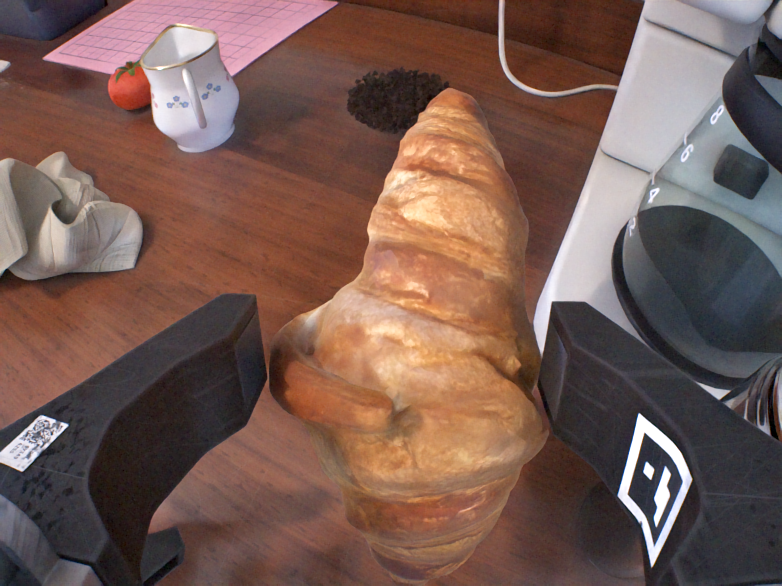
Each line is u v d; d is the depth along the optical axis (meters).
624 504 0.086
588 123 0.409
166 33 0.349
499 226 0.118
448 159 0.120
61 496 0.056
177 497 0.232
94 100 0.451
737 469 0.061
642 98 0.266
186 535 0.220
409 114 0.392
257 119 0.411
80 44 0.540
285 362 0.112
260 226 0.338
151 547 0.145
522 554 0.217
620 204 0.290
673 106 0.258
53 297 0.304
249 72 0.460
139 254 0.325
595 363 0.093
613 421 0.090
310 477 0.241
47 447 0.065
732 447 0.066
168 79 0.321
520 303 0.123
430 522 0.112
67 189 0.316
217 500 0.232
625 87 0.268
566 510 0.229
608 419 0.092
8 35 0.600
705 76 0.231
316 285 0.309
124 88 0.396
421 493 0.109
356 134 0.395
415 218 0.118
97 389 0.080
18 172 0.281
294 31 0.505
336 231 0.334
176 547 0.149
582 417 0.098
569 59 0.478
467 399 0.103
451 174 0.119
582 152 0.385
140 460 0.081
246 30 0.514
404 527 0.113
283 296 0.304
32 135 0.424
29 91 0.482
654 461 0.077
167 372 0.087
